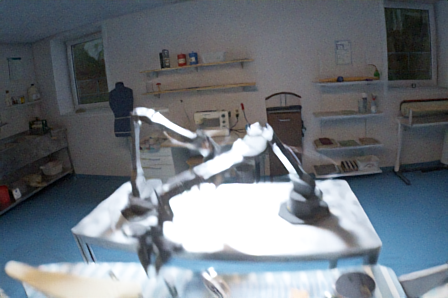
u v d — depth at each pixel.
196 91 2.943
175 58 3.058
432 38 2.781
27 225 2.251
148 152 2.732
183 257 0.773
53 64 3.360
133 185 0.961
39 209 2.641
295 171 0.827
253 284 0.617
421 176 2.615
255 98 3.025
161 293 0.600
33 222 2.329
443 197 2.067
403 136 2.837
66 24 2.851
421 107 2.340
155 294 0.595
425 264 1.337
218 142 2.561
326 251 0.680
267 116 2.935
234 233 0.828
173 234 0.843
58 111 3.499
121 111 2.883
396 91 2.713
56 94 3.438
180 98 3.163
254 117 3.079
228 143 2.541
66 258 1.800
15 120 3.035
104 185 3.387
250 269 1.704
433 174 2.586
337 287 0.498
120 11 2.834
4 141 2.788
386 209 2.152
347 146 2.718
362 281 0.499
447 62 2.614
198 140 0.948
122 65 3.181
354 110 2.760
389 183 2.631
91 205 2.799
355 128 2.919
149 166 2.771
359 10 2.602
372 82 2.491
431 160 2.834
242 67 2.936
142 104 3.260
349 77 2.647
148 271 0.533
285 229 0.817
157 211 0.565
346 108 2.885
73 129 3.537
